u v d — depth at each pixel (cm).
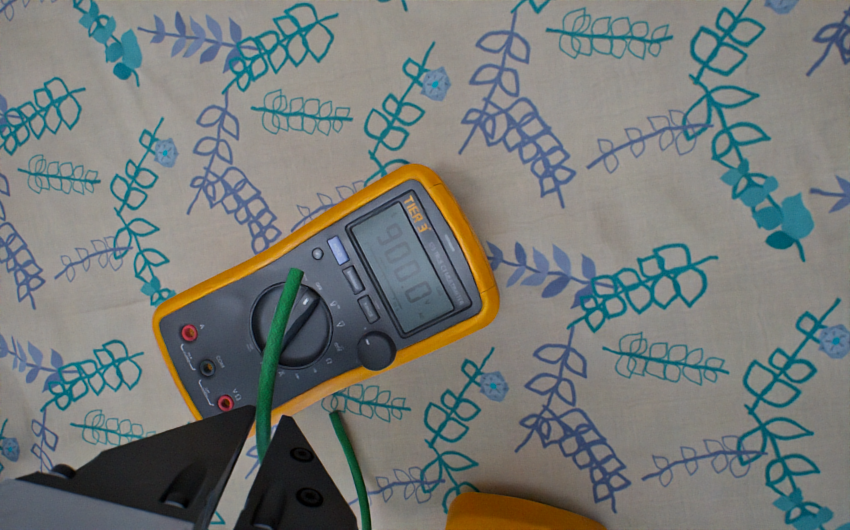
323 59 24.9
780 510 22.9
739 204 22.0
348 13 24.5
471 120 23.8
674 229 22.6
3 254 29.3
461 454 25.4
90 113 27.6
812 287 21.8
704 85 21.9
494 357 24.7
